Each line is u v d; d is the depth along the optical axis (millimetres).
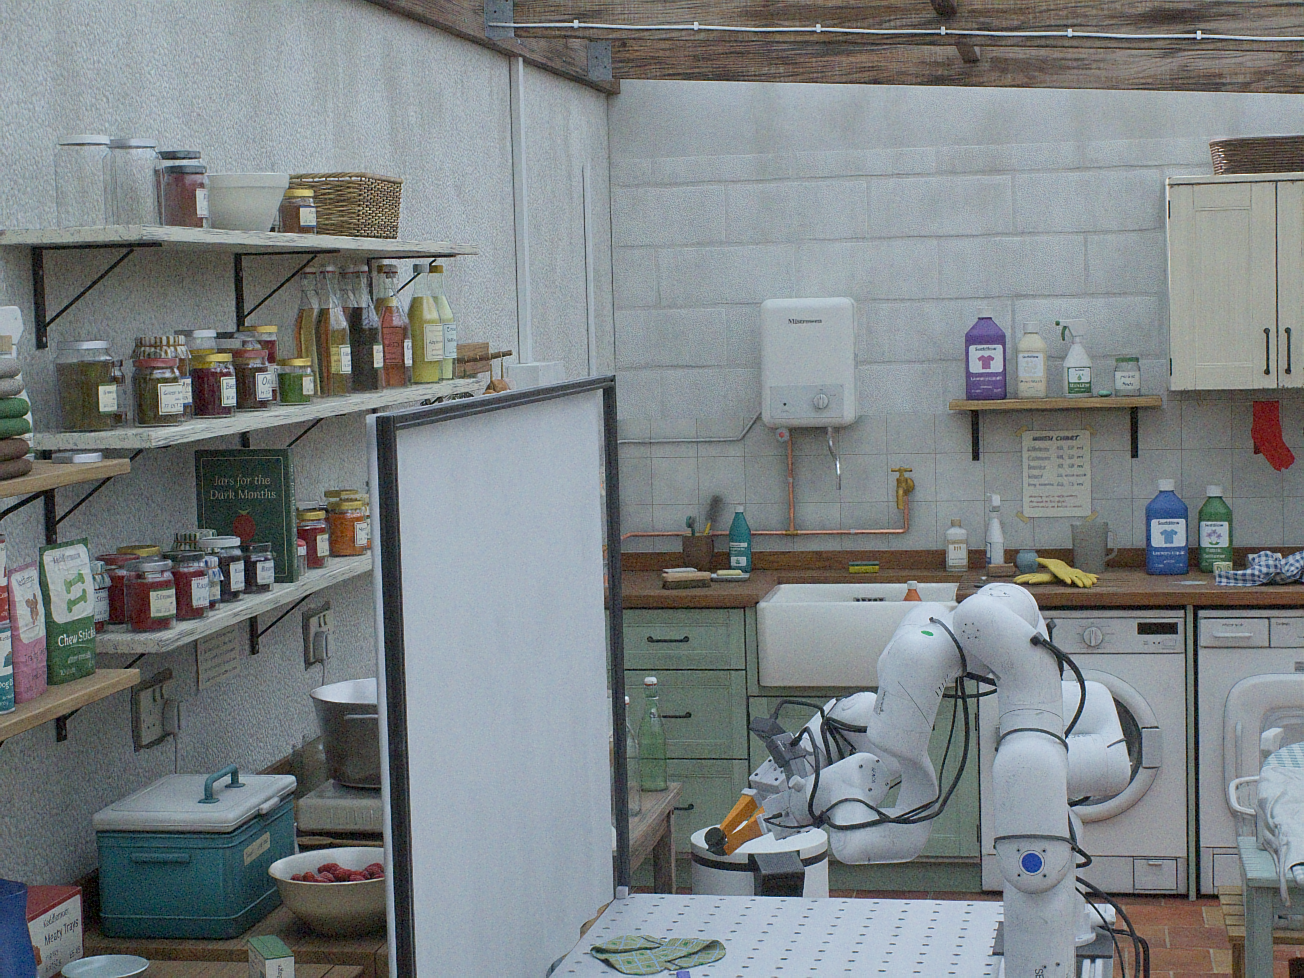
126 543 3807
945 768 7066
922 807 3286
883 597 7426
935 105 7489
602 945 3808
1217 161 7144
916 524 7599
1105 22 5699
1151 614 6931
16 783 3407
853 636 7027
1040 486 7515
